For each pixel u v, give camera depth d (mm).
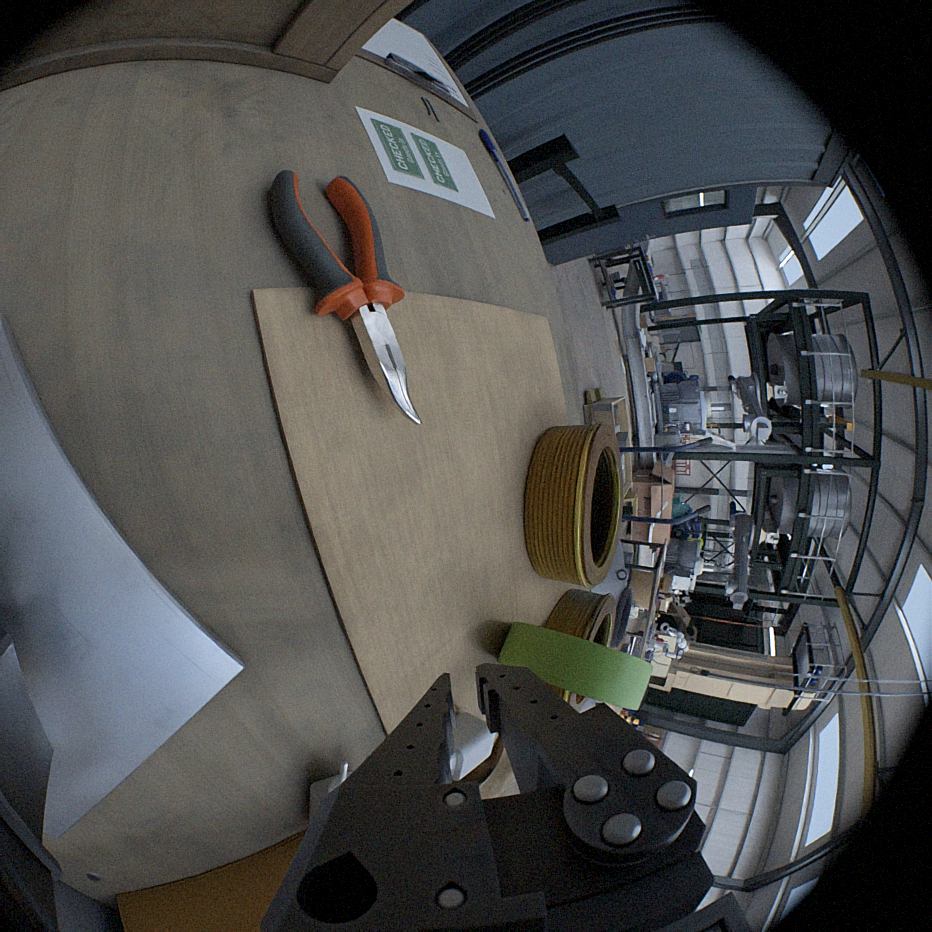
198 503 121
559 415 314
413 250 185
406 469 183
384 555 177
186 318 110
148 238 91
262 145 111
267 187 120
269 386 137
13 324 60
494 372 235
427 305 189
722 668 5155
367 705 179
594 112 475
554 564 260
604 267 3380
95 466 93
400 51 154
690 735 5247
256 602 137
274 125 111
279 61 86
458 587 218
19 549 66
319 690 158
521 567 273
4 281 50
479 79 402
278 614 144
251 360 131
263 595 139
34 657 65
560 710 63
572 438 253
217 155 98
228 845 113
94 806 64
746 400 3578
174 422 112
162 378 107
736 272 6257
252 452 134
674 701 6072
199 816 107
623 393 4050
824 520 2441
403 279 181
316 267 128
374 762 60
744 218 815
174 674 104
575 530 230
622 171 801
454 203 212
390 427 175
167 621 104
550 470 253
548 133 665
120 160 67
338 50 86
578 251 2096
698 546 4566
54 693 68
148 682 96
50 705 65
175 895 69
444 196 204
